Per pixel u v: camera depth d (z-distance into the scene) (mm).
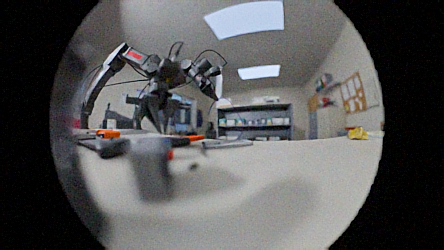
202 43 1463
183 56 1810
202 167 123
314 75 1727
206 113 4585
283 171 89
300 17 432
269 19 736
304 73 1913
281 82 2860
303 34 728
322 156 90
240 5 604
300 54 1267
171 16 730
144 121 1967
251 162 136
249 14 740
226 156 175
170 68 168
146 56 222
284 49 1320
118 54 184
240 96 4048
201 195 63
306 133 2700
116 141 110
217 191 69
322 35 459
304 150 148
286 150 176
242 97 4007
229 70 2507
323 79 1126
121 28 495
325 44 587
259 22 853
